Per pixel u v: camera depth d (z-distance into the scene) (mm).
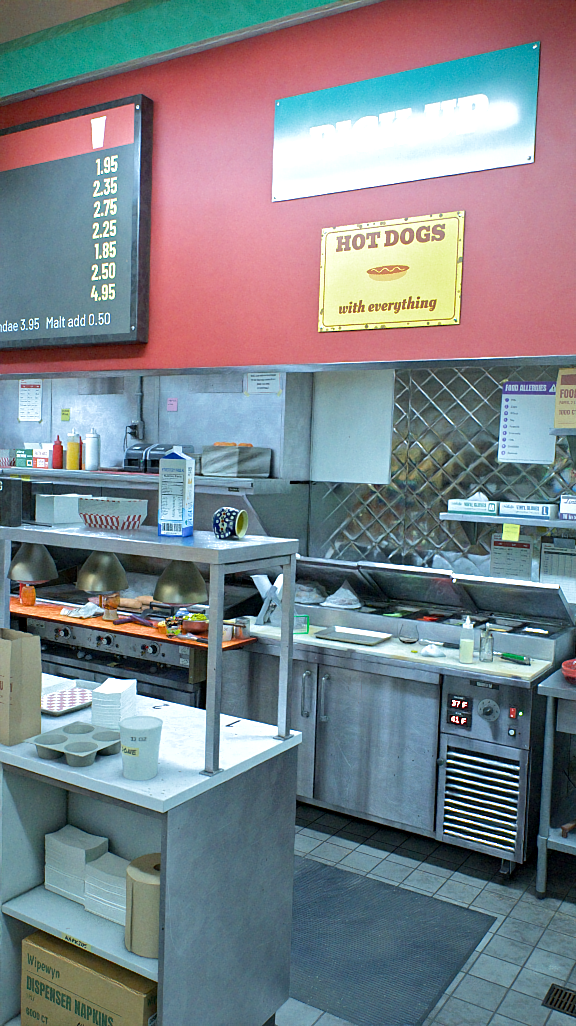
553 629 4154
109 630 4308
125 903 2359
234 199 1885
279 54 1809
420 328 1669
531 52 1532
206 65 1909
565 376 3859
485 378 4340
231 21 1447
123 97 2039
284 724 2566
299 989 2909
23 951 2430
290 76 1798
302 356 1811
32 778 2357
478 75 1584
